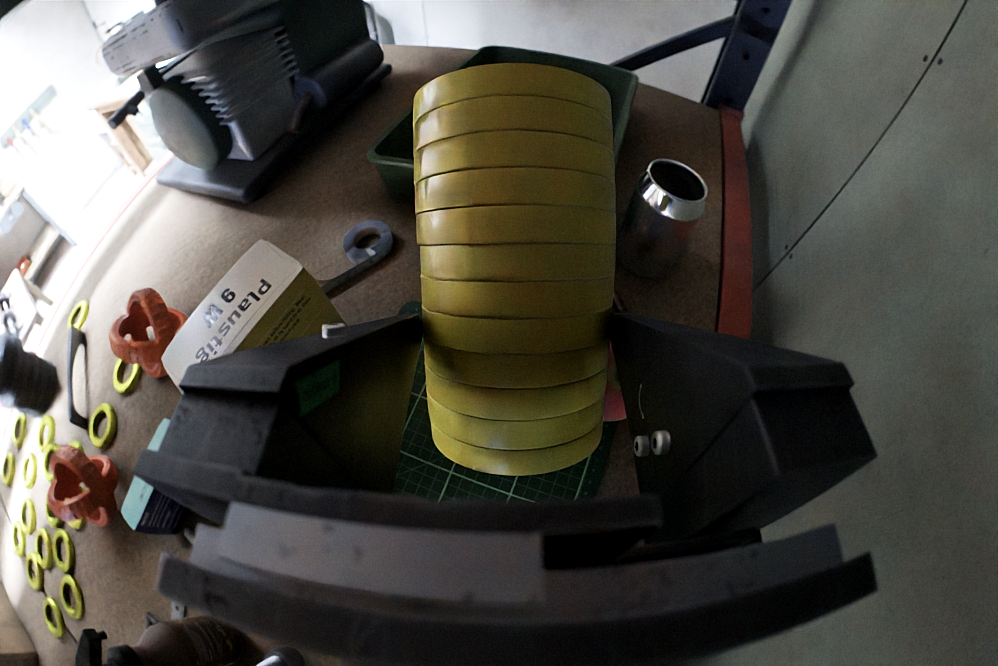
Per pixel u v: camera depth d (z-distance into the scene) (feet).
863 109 0.775
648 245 1.080
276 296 0.734
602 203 0.391
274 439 0.166
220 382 0.173
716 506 0.199
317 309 0.876
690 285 1.240
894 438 0.537
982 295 0.345
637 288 1.224
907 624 0.295
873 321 0.707
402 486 0.939
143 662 0.367
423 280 0.449
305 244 1.277
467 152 0.346
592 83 0.344
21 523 0.627
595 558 0.175
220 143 1.129
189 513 0.852
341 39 1.339
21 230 4.164
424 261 0.437
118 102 3.541
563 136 0.341
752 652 0.652
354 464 0.263
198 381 0.173
